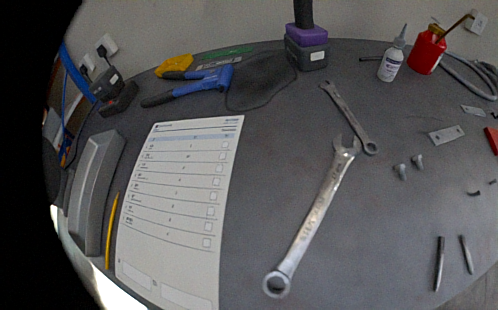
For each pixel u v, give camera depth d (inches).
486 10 9.12
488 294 14.90
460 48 16.12
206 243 5.41
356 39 15.88
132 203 5.95
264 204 6.50
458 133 8.34
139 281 3.67
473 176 6.75
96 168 6.77
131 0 7.07
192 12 11.64
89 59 8.70
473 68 14.69
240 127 8.78
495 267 19.76
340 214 6.24
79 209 4.38
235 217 6.15
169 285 4.06
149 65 15.26
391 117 9.20
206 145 8.12
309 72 11.78
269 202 6.55
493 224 4.94
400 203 6.36
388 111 9.48
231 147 8.04
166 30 12.27
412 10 12.92
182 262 4.80
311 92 10.42
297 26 10.25
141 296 3.21
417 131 8.60
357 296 4.38
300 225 6.03
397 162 7.50
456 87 11.67
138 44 12.11
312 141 8.26
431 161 7.46
